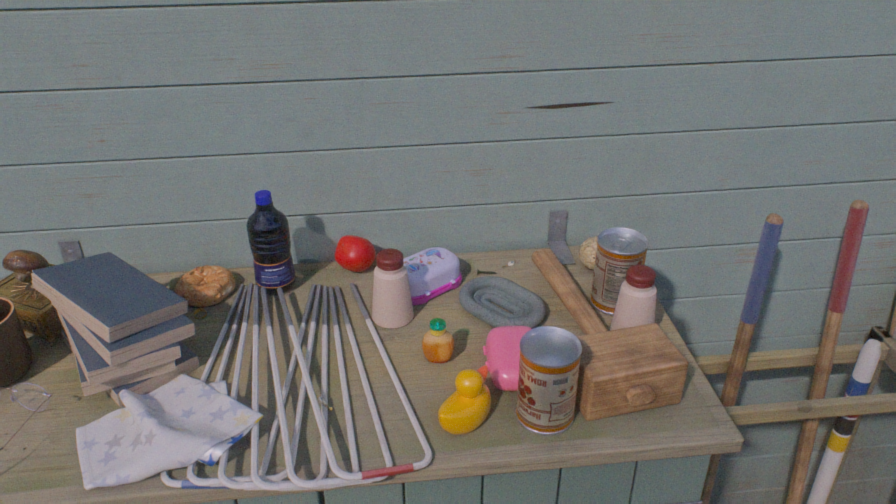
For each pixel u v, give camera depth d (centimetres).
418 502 92.6
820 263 138.0
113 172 113.0
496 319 106.5
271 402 95.4
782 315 143.7
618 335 95.5
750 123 121.1
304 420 92.7
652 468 94.3
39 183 112.6
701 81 116.3
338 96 110.8
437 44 108.4
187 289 112.0
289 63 107.4
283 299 110.2
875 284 142.6
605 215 127.1
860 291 142.7
